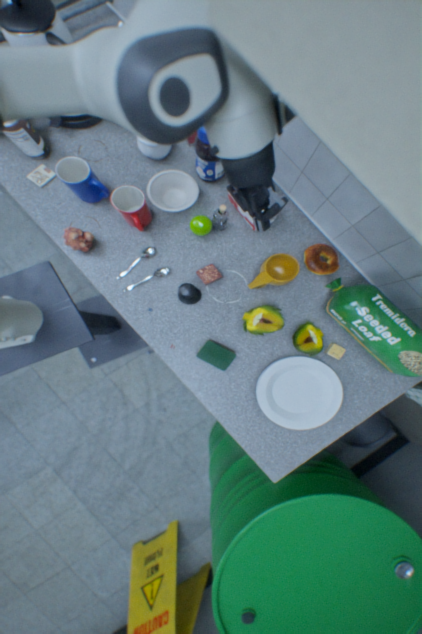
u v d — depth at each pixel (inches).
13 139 24.22
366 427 43.04
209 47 8.61
